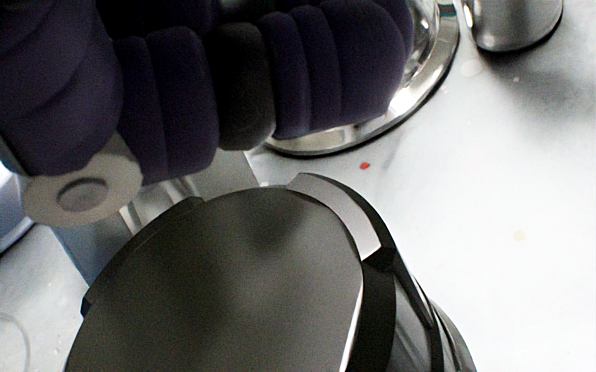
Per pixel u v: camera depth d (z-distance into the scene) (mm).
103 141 95
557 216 369
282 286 310
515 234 372
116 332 330
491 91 430
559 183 379
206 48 104
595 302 337
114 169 99
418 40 444
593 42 422
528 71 428
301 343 292
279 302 306
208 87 101
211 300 320
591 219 361
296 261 315
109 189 102
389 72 107
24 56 78
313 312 297
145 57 100
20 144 89
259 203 340
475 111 426
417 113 442
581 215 364
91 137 94
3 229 511
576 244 357
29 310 472
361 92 106
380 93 107
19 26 75
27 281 488
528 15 424
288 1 117
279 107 104
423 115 439
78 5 82
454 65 452
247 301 312
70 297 464
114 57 95
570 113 401
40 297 475
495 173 398
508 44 434
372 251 304
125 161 98
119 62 99
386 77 107
